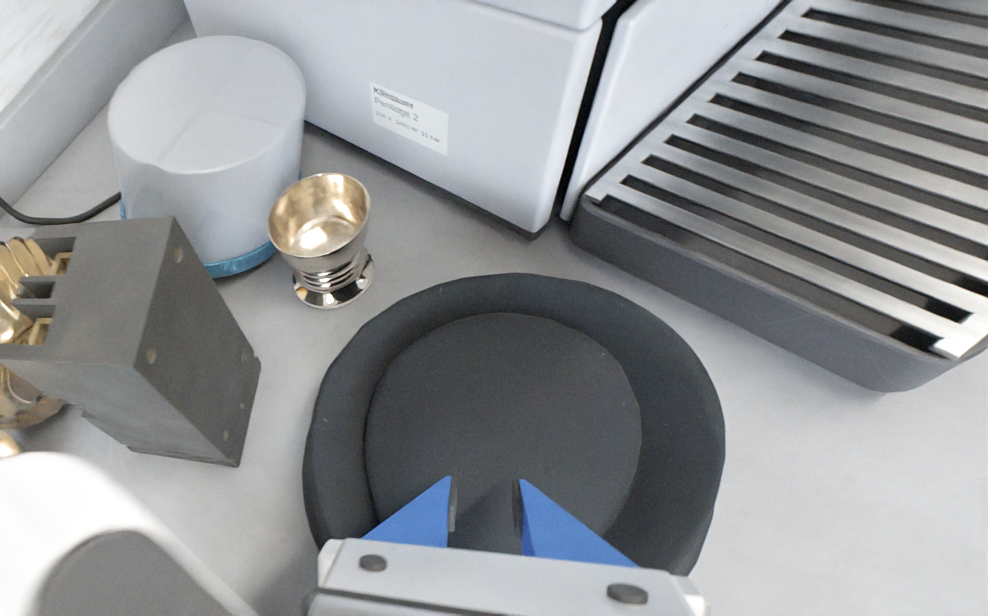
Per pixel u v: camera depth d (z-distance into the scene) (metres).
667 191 0.264
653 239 0.264
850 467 0.244
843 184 0.236
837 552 0.238
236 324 0.329
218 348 0.310
